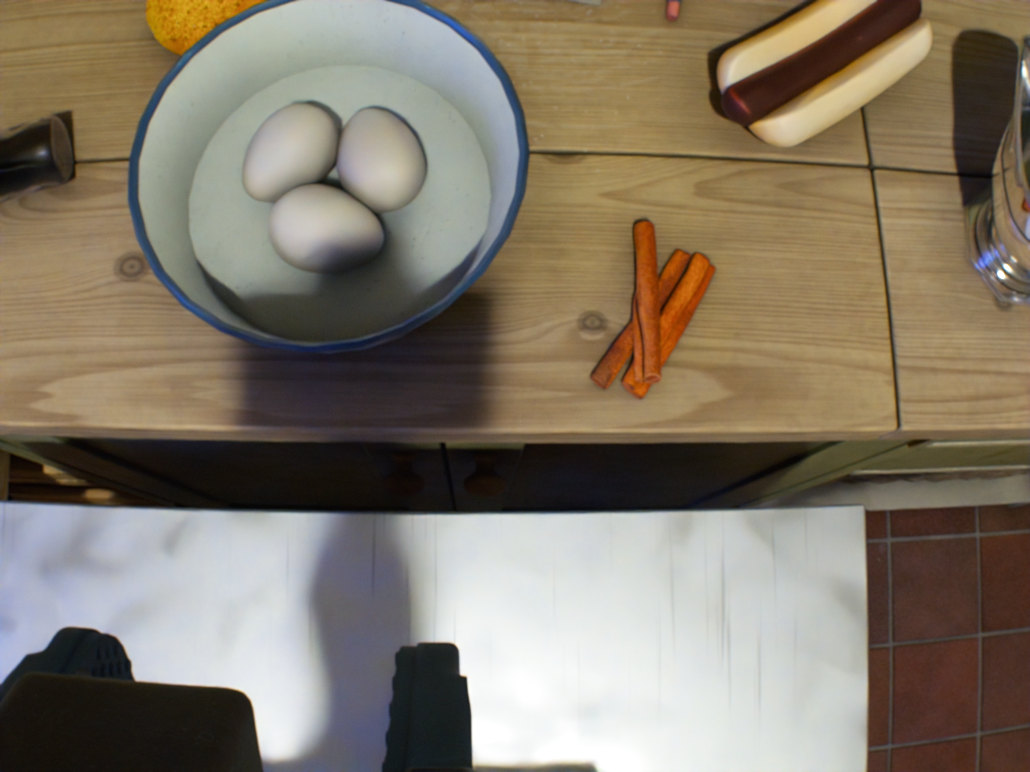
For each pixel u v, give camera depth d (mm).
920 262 510
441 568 546
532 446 725
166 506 1216
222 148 504
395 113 511
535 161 515
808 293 504
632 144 519
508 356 491
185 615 535
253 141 470
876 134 527
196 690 109
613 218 509
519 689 532
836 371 495
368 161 461
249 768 106
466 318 495
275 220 459
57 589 535
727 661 539
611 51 531
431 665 168
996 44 546
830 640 543
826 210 515
